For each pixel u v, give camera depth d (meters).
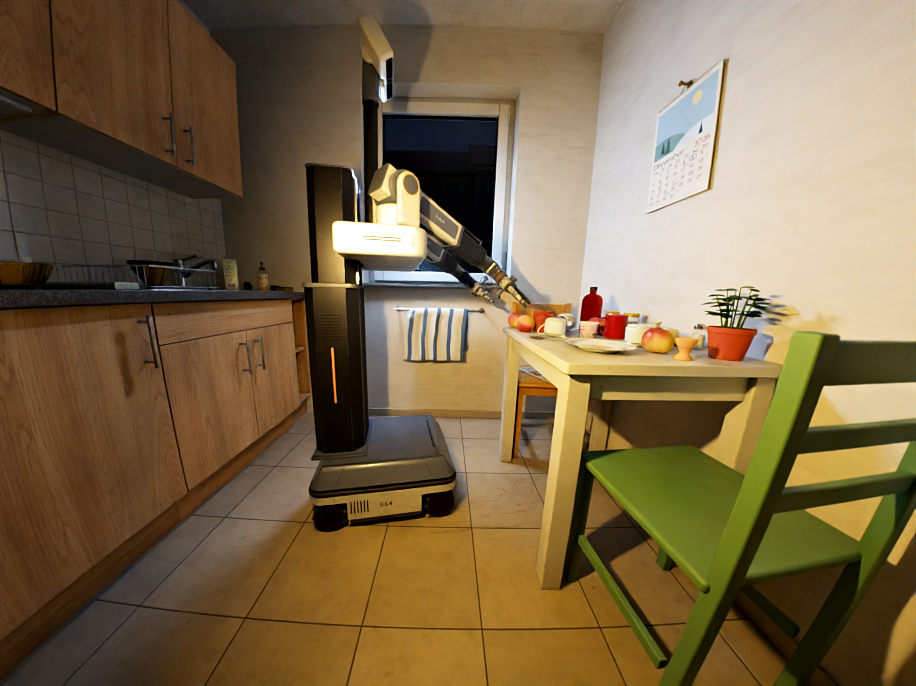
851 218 0.538
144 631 0.625
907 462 0.384
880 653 0.450
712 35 0.846
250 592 0.749
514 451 1.462
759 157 0.725
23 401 0.523
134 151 0.942
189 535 0.917
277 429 1.574
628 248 1.314
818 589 0.563
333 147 1.624
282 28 1.493
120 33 0.823
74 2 0.688
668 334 0.748
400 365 1.892
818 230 0.598
